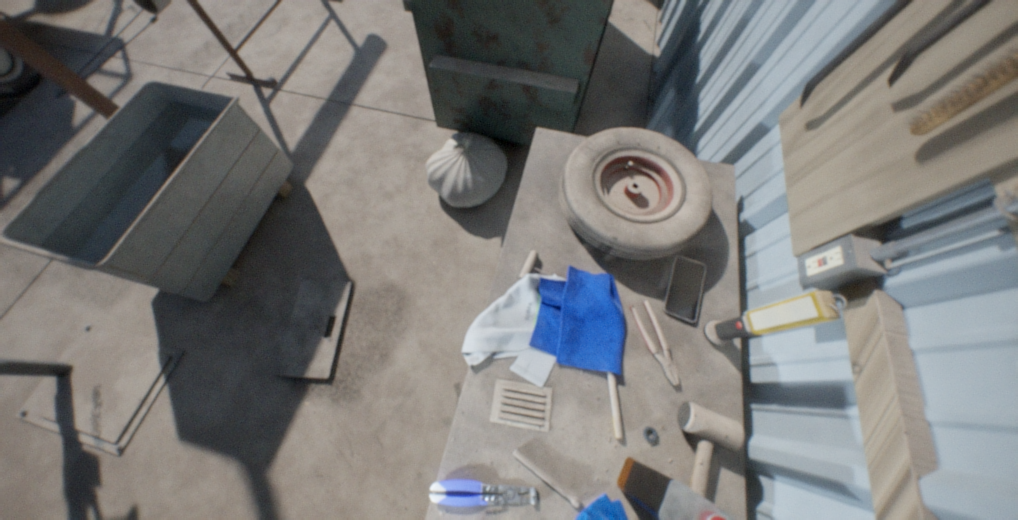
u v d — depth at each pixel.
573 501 0.651
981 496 0.376
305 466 1.458
